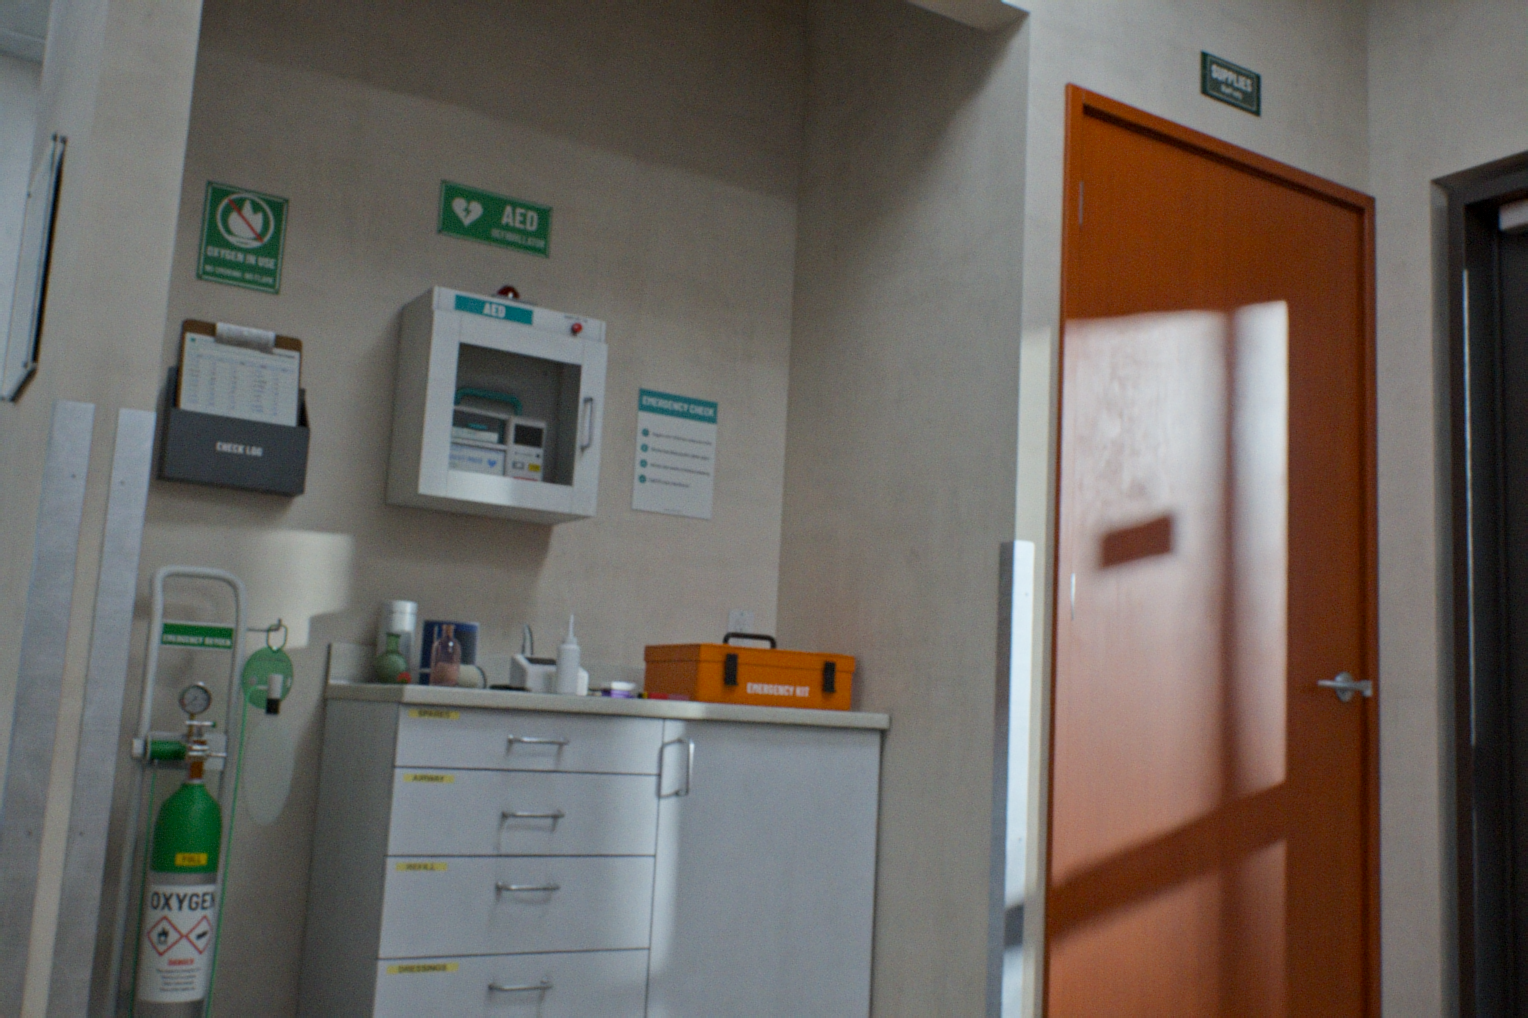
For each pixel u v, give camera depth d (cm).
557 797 266.5
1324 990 316.5
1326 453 334.3
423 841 252.4
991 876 274.7
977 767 281.9
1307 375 333.2
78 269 195.3
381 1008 245.9
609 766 272.7
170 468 271.3
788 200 361.9
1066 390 289.2
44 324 219.6
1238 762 308.6
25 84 467.4
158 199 201.6
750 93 358.7
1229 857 304.4
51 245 225.5
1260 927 307.5
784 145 362.8
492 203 318.6
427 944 251.1
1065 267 292.5
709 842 282.6
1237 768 308.3
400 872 249.8
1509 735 318.7
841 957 296.4
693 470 339.6
